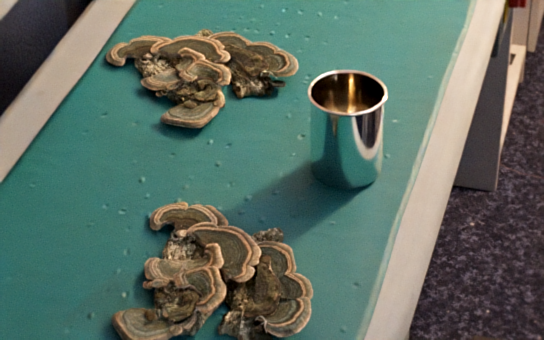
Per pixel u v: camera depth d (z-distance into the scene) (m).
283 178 1.135
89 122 1.209
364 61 1.286
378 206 1.100
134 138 1.188
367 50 1.302
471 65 1.280
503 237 2.441
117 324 0.978
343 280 1.026
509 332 2.234
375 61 1.285
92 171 1.149
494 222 2.477
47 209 1.106
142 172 1.146
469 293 2.318
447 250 2.415
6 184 1.135
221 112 1.219
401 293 1.018
